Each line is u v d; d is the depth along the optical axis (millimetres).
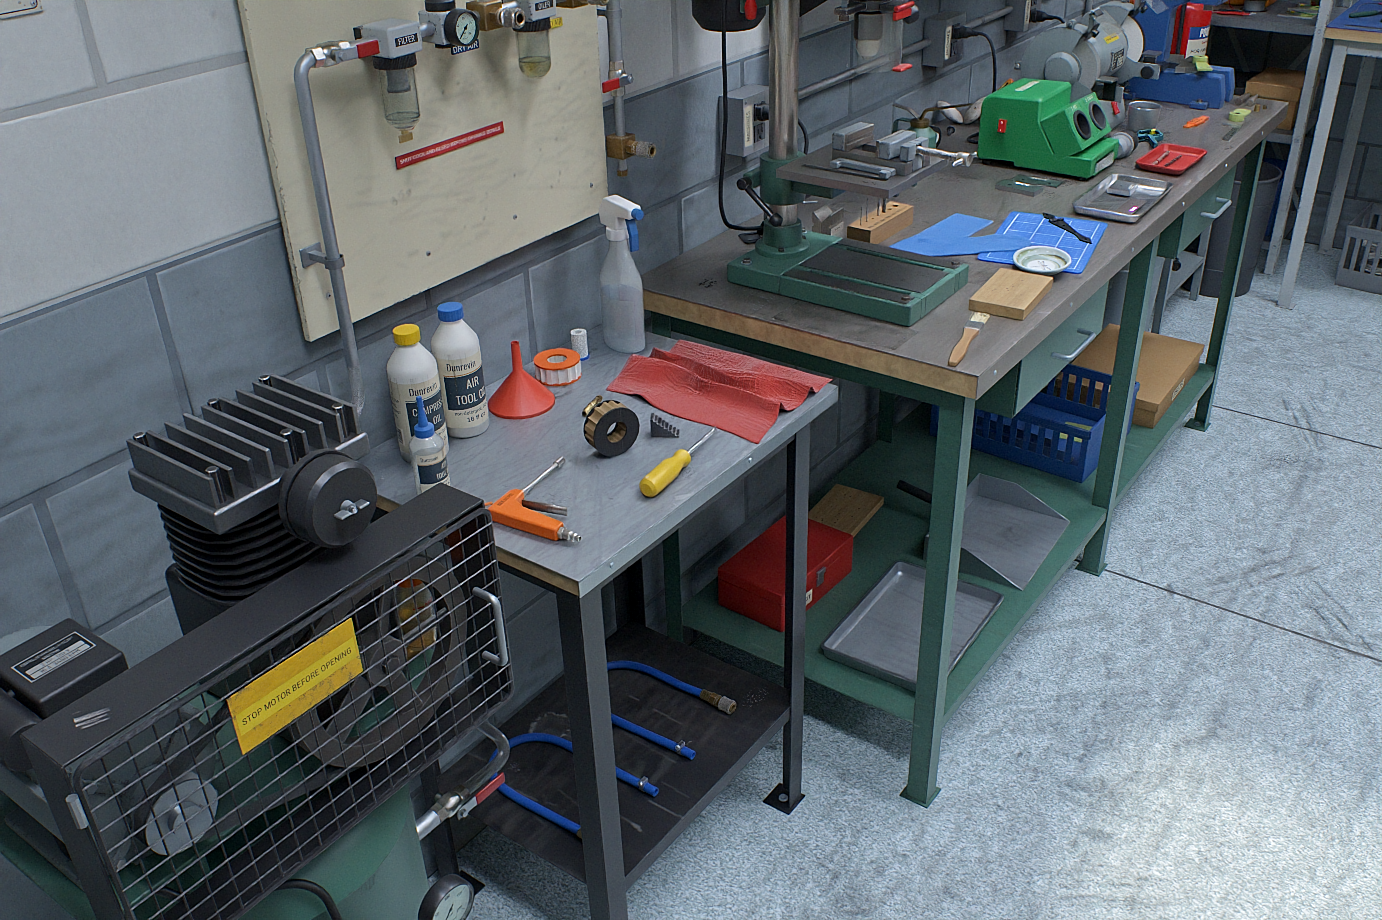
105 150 1306
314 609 1095
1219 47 4517
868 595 2467
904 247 2186
